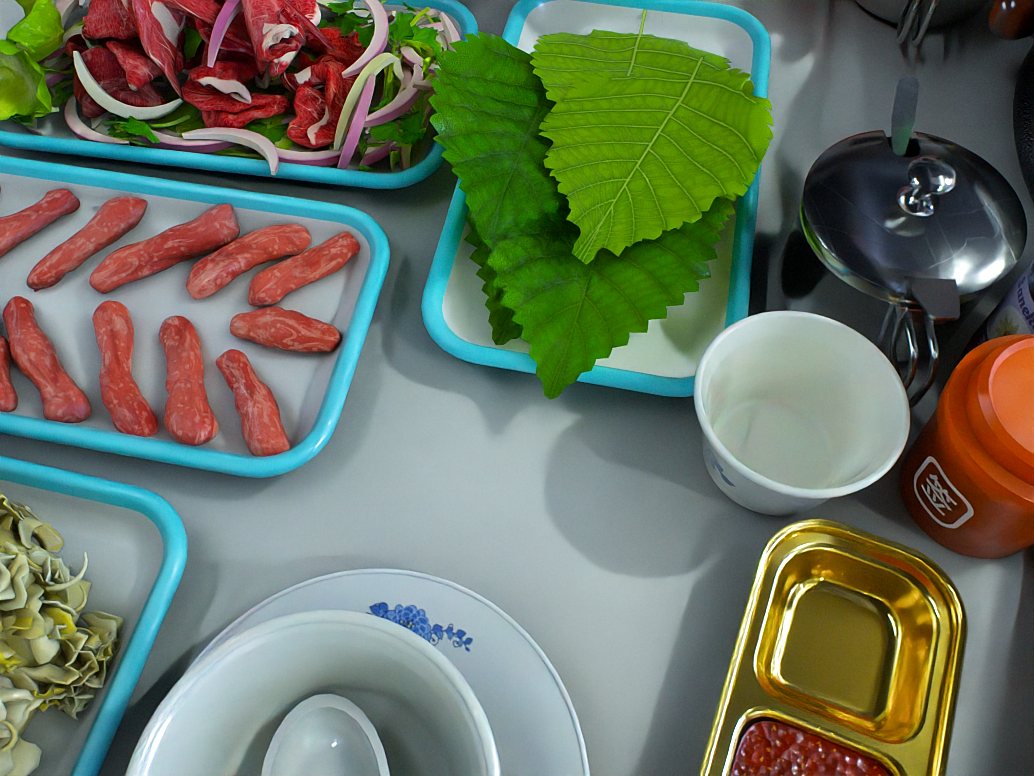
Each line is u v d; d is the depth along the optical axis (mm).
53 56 479
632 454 375
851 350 344
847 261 350
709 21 489
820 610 341
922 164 346
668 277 380
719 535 357
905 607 334
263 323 390
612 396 389
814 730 305
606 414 385
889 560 333
